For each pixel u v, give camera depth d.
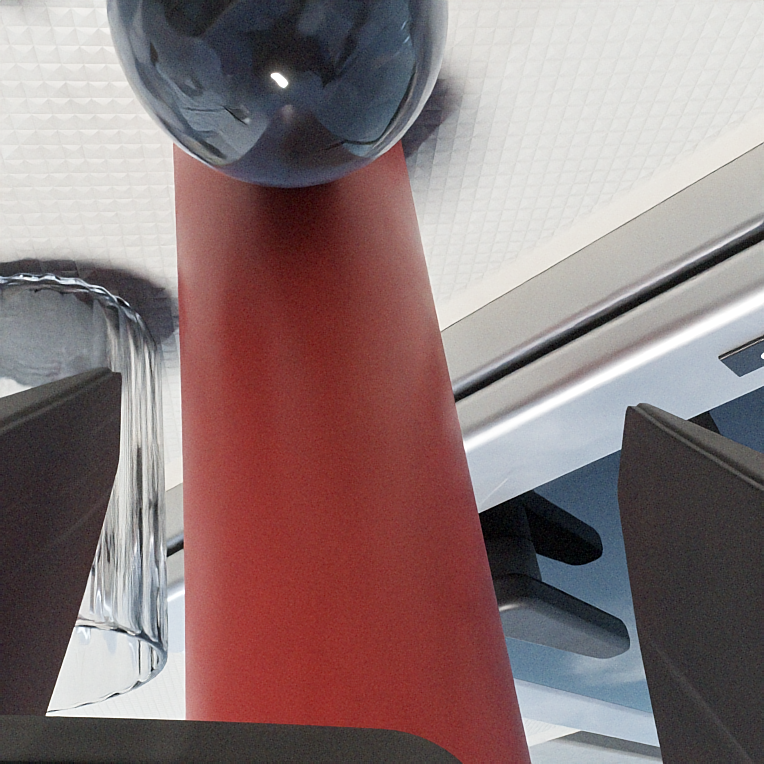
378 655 0.142
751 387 0.286
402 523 0.155
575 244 0.287
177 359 0.305
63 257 0.259
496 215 0.269
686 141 0.256
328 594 0.146
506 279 0.296
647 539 0.106
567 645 0.392
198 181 0.205
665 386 0.278
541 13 0.216
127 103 0.220
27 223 0.247
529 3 0.213
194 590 0.161
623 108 0.243
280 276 0.181
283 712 0.139
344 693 0.139
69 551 0.101
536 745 2.111
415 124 0.237
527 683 0.539
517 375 0.288
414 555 0.153
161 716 0.632
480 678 0.148
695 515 0.094
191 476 0.173
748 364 0.271
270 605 0.148
